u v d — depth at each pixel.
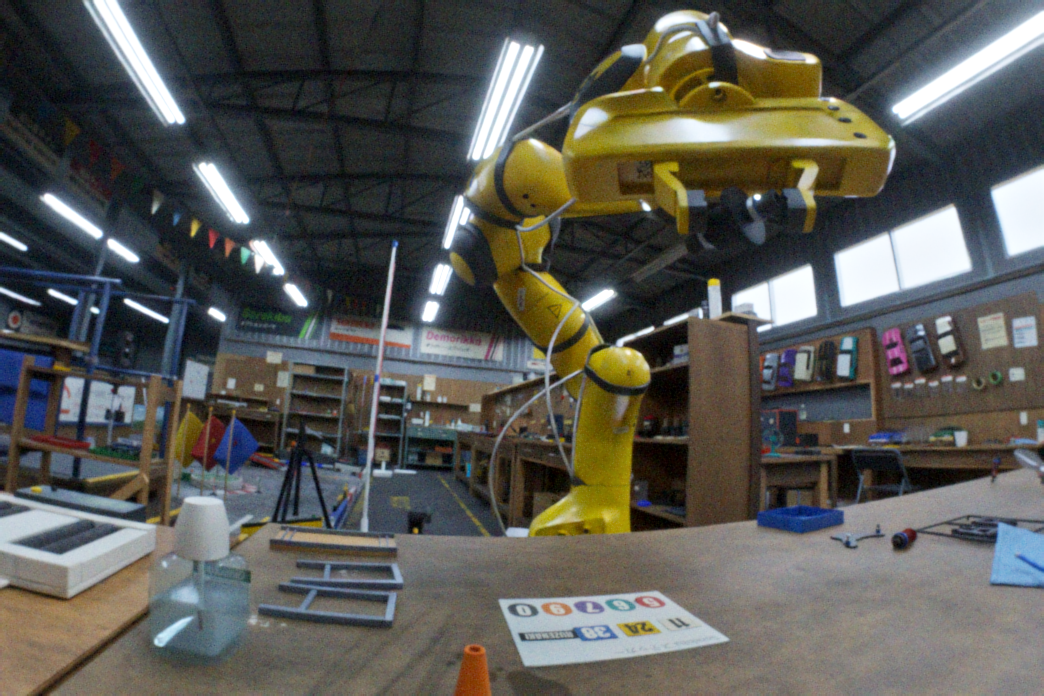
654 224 5.663
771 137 0.212
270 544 0.315
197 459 2.091
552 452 2.714
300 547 0.322
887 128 2.614
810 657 0.173
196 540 0.156
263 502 3.416
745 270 5.693
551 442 2.659
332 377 7.704
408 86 3.858
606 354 0.725
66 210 4.155
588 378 0.750
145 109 2.821
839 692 0.138
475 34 3.276
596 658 0.191
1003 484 0.644
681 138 0.229
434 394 8.608
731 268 5.988
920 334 3.116
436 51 3.455
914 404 3.166
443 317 8.941
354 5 2.814
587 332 0.832
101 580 0.212
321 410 7.940
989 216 2.570
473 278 0.726
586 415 0.758
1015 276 2.349
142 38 2.491
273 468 5.570
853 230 3.991
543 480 4.293
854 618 0.209
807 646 0.185
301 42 3.063
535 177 0.554
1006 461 2.006
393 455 8.159
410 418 8.388
